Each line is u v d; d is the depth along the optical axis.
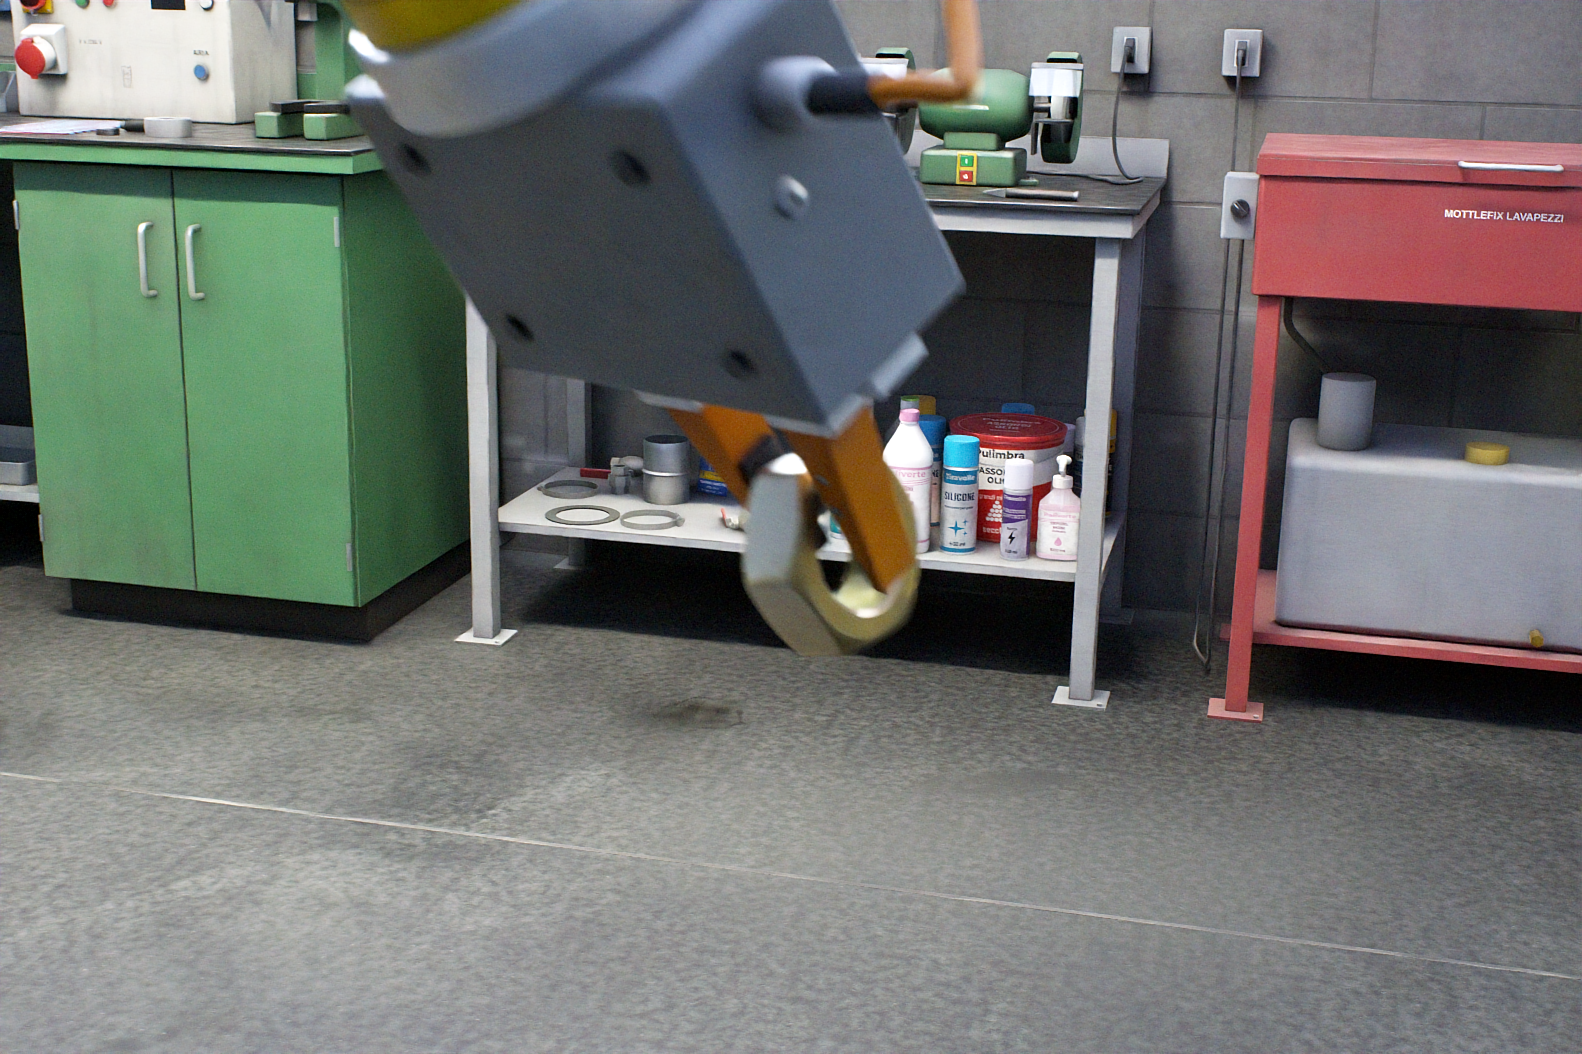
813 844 2.832
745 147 0.336
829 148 0.348
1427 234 3.096
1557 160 3.086
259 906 2.608
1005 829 2.896
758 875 2.729
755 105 0.336
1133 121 3.729
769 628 3.787
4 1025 2.300
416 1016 2.338
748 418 0.431
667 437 3.849
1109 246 3.213
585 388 4.045
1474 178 3.053
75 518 3.685
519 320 0.414
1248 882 2.738
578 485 3.928
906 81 0.310
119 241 3.520
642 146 0.333
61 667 3.495
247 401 3.534
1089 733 3.280
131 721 3.248
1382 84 3.603
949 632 3.785
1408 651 3.312
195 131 3.684
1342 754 3.211
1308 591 3.360
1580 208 3.031
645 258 0.359
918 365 3.948
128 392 3.591
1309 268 3.153
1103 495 3.317
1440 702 3.459
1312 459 3.313
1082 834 2.884
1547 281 3.069
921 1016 2.361
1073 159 3.471
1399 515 3.291
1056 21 3.720
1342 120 3.635
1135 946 2.547
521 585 4.027
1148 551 3.923
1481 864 2.810
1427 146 3.333
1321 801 3.020
